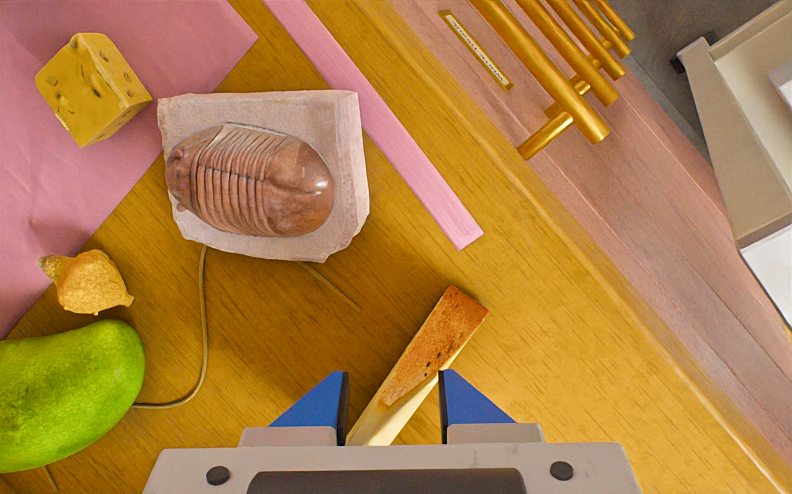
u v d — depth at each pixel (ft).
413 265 1.064
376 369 1.155
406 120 0.986
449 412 0.761
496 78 1.470
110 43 1.085
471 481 0.552
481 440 0.697
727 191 1.285
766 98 2.817
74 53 1.045
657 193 2.009
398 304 1.097
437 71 0.995
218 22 1.023
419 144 0.992
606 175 1.687
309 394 0.807
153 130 1.125
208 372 1.276
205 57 1.049
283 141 0.967
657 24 3.497
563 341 1.030
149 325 1.281
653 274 1.460
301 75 1.012
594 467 0.628
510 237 0.998
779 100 2.805
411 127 0.987
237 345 1.231
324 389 0.817
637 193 1.817
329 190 0.977
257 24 1.005
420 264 1.060
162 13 1.046
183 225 1.091
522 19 2.108
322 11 0.968
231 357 1.245
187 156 0.998
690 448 1.026
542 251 0.991
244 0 0.999
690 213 2.202
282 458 0.651
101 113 1.066
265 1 0.988
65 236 1.267
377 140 1.008
